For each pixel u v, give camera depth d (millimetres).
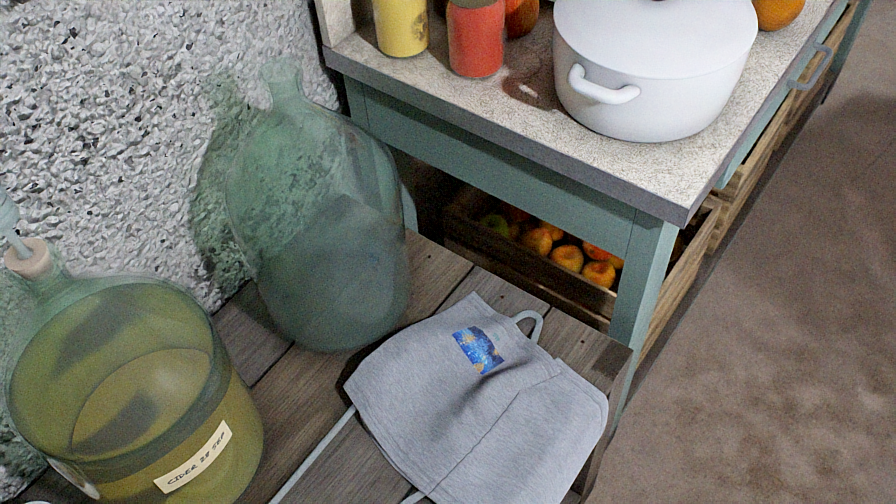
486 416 1026
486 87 1024
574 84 867
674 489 1531
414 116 1113
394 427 1034
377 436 1025
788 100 1664
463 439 1009
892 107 2194
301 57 1108
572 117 978
